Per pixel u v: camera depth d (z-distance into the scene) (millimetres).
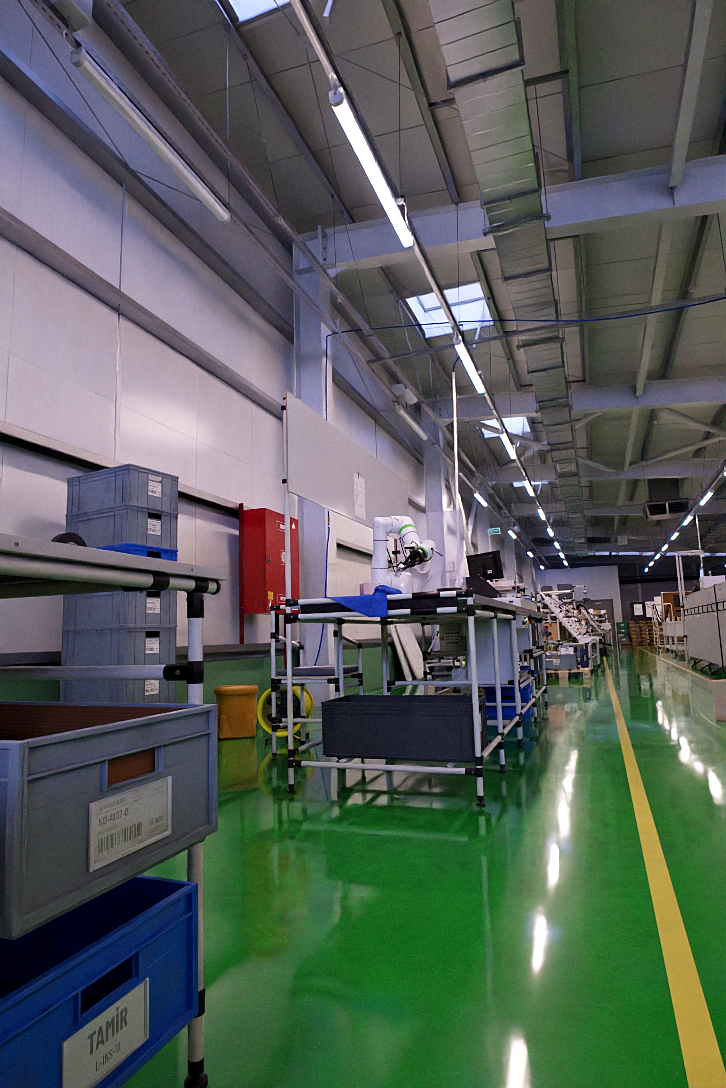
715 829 2339
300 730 4960
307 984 1384
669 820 2474
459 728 2988
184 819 968
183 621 5294
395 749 3087
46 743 729
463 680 4620
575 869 2006
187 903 1018
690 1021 1196
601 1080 1048
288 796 3071
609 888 1846
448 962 1460
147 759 913
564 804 2766
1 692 3487
